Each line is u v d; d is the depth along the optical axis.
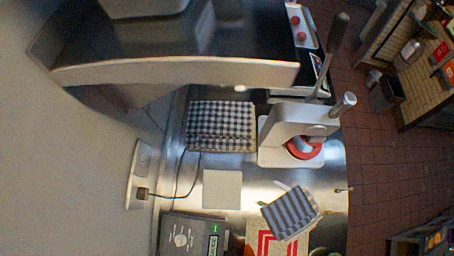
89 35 0.157
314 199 0.595
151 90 0.287
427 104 1.158
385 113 1.736
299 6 1.025
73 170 0.205
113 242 0.284
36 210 0.125
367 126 1.672
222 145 0.669
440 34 0.823
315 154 0.618
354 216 1.329
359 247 1.205
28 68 0.117
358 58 1.814
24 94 0.117
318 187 0.612
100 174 0.271
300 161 0.631
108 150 0.297
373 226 1.269
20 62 0.103
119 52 0.141
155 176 0.525
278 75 0.145
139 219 0.409
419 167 1.456
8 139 0.097
